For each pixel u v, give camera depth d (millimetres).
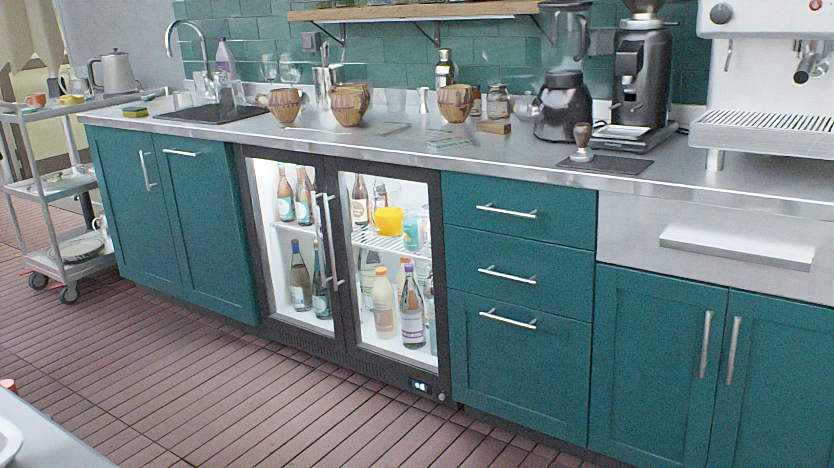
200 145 2414
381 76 2529
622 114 1727
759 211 1316
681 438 1626
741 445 1535
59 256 3014
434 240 1917
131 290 3251
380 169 1952
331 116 2386
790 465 1478
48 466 631
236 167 2386
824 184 1335
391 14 2129
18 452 653
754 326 1426
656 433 1665
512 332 1838
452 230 1835
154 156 2626
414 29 2368
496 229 1745
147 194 2770
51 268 3098
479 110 2203
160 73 3405
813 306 1332
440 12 2018
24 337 2850
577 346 1713
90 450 651
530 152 1721
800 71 1211
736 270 1402
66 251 3282
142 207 2831
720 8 1309
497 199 1711
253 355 2593
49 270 3122
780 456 1486
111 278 3409
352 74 2612
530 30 2106
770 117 1428
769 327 1407
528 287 1745
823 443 1417
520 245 1716
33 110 2921
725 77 1512
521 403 1904
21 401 740
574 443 1825
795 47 1319
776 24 1283
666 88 1691
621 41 1670
